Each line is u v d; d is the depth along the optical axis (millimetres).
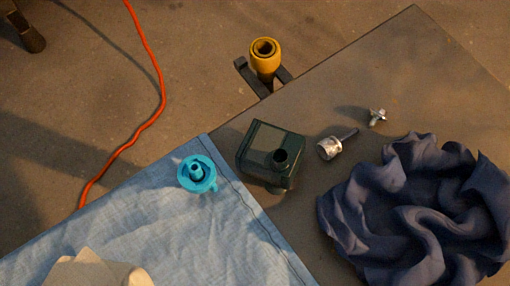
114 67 1570
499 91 446
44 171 1426
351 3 1628
